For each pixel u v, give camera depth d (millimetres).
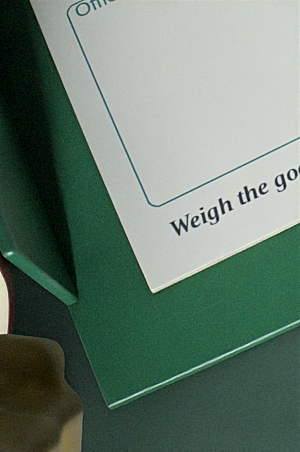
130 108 318
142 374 287
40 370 185
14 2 343
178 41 324
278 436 279
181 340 289
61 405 182
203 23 325
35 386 184
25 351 186
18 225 271
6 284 261
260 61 317
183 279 296
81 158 316
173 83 319
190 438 282
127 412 287
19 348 187
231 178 304
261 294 291
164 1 331
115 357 290
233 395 285
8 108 326
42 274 274
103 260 302
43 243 288
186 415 285
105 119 318
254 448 278
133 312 295
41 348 187
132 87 320
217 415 283
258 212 298
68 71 326
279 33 320
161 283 294
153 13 330
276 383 284
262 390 284
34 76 330
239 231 297
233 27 323
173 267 296
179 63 321
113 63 325
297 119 308
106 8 333
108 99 320
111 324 294
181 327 291
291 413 281
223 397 285
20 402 180
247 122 310
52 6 337
